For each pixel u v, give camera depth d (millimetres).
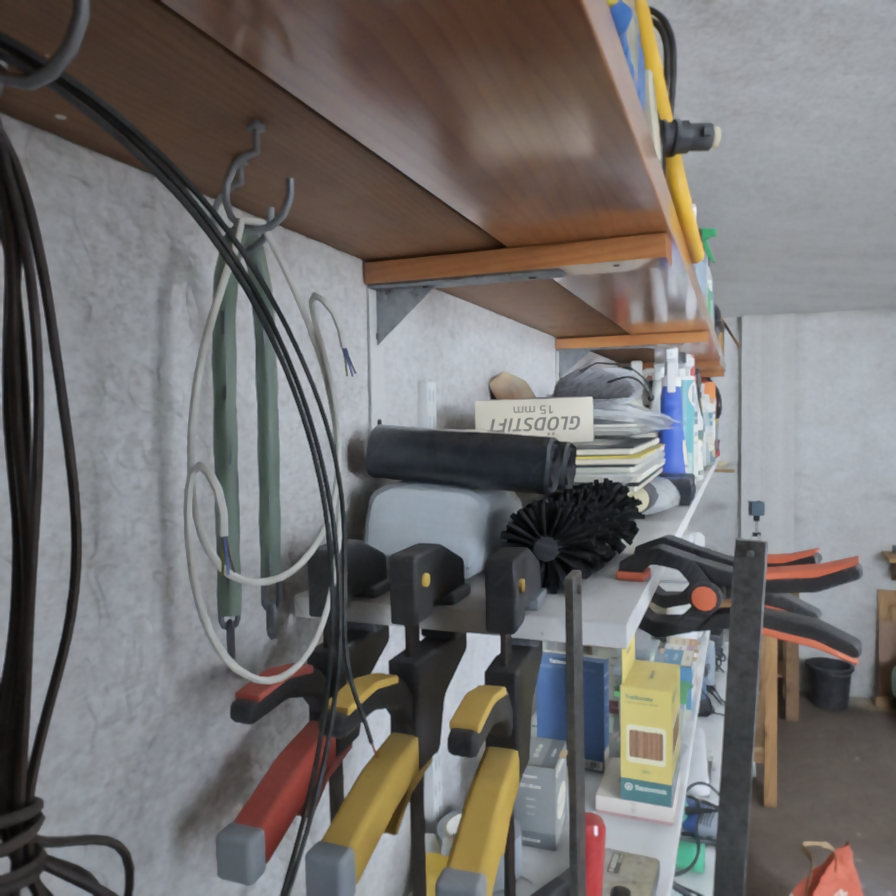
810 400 4142
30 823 274
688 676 1291
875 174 1728
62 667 283
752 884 2502
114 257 457
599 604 572
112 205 455
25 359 283
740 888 576
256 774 593
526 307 1099
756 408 4180
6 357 275
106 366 451
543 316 1201
